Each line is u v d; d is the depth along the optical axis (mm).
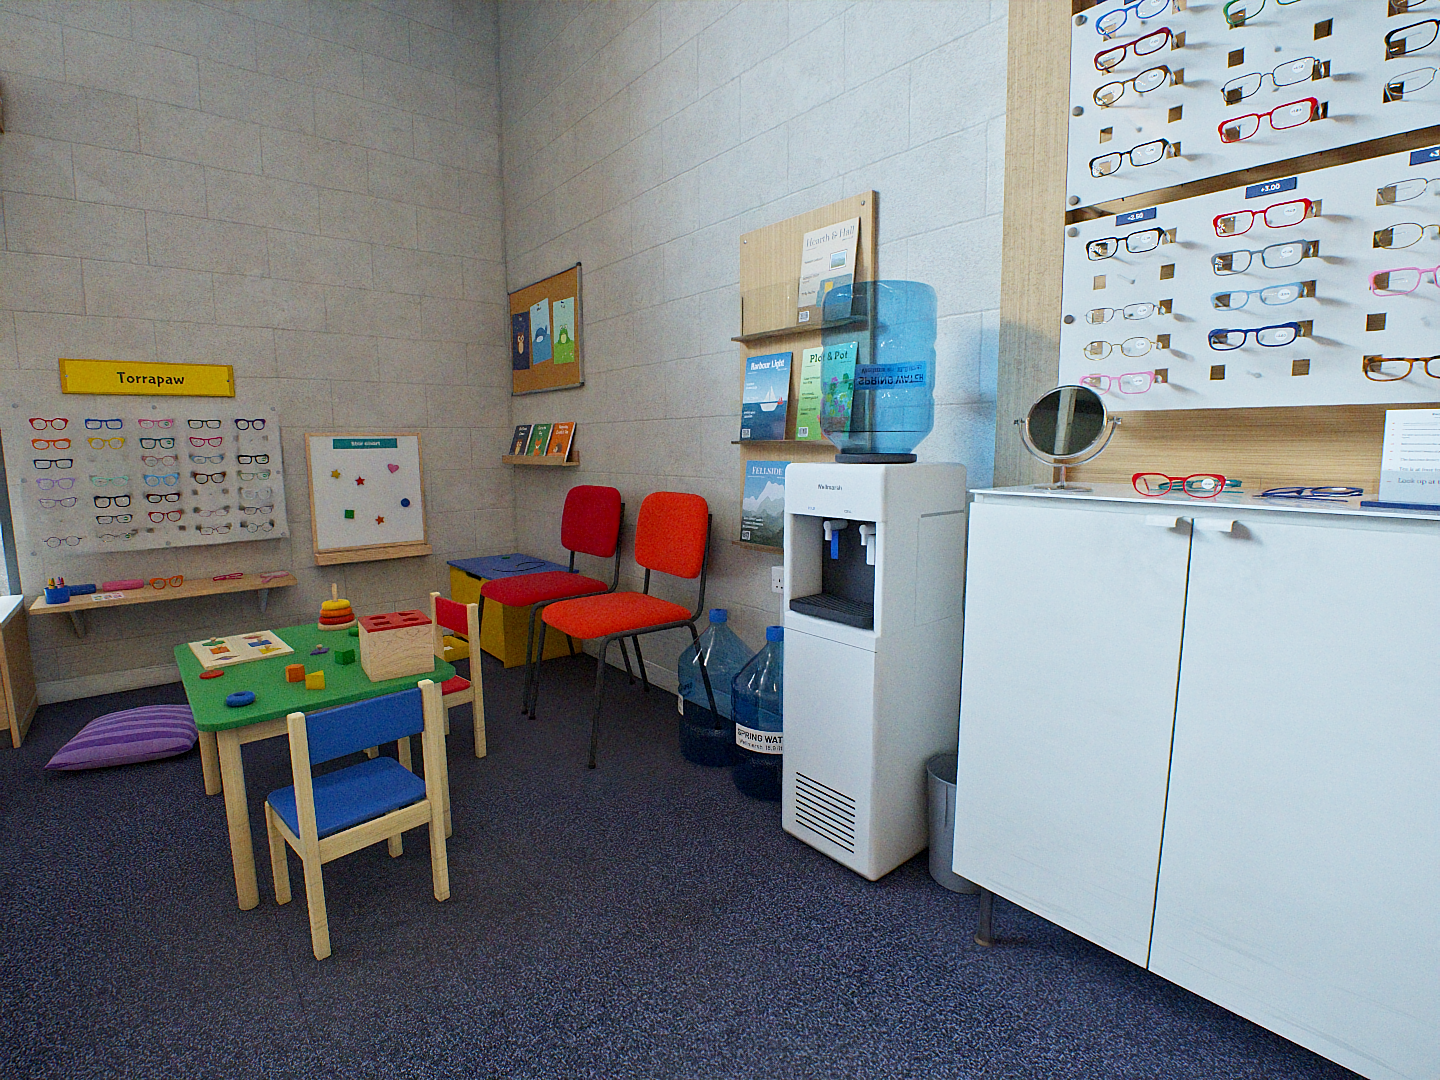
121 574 2873
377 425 3467
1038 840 1251
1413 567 832
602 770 2205
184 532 2906
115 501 2700
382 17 3279
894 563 1514
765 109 2201
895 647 1548
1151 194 1378
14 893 1551
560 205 3274
